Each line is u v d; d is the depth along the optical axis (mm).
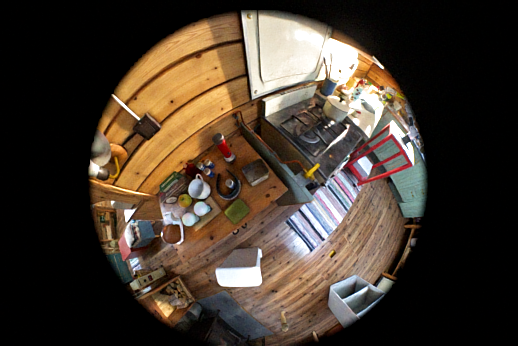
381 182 1140
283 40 189
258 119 580
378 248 828
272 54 240
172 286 711
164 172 412
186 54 127
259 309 774
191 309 620
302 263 957
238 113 454
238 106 430
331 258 930
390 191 1065
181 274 943
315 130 437
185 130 344
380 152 1020
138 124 172
